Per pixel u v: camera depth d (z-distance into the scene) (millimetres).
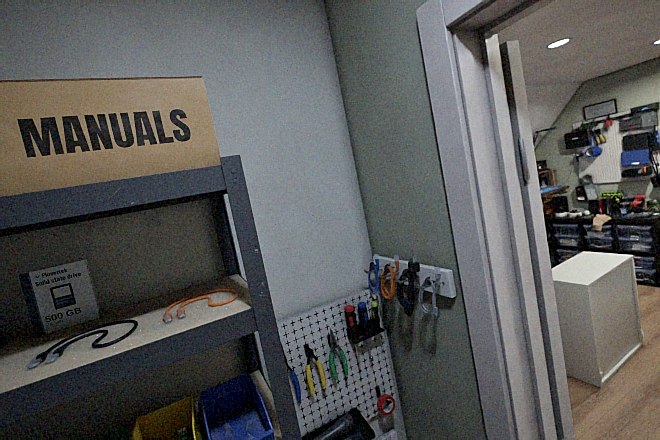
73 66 739
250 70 914
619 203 4004
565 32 2057
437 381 911
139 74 796
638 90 3640
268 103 936
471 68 647
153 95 529
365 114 948
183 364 831
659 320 2941
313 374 963
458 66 637
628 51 2920
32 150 458
